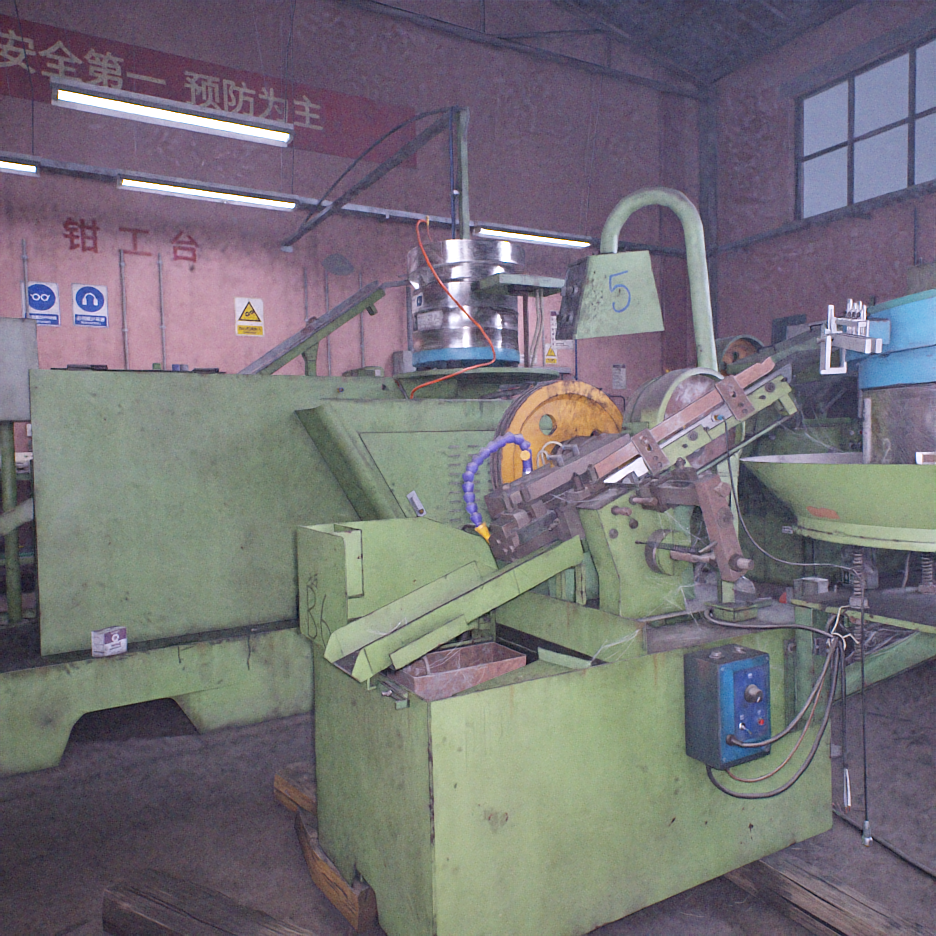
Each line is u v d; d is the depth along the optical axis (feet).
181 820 6.429
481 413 10.105
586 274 7.369
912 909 5.043
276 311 21.658
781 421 5.440
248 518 9.475
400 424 9.522
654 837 4.676
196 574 9.182
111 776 7.333
